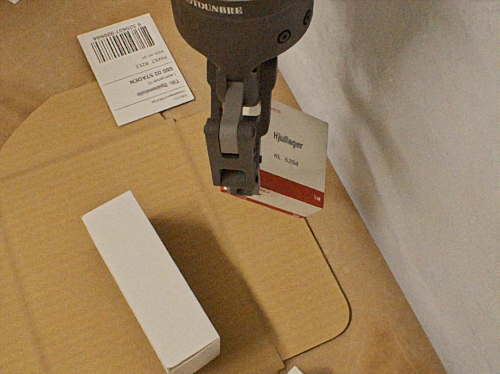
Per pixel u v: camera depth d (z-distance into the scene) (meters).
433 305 0.484
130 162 0.572
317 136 0.472
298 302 0.522
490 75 0.321
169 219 0.550
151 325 0.454
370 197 0.525
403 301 0.528
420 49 0.374
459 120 0.362
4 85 0.607
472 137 0.356
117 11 0.651
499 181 0.346
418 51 0.377
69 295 0.517
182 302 0.462
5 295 0.515
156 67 0.620
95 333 0.504
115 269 0.471
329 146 0.572
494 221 0.365
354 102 0.488
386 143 0.461
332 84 0.516
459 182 0.386
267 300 0.521
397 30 0.390
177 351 0.447
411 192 0.451
